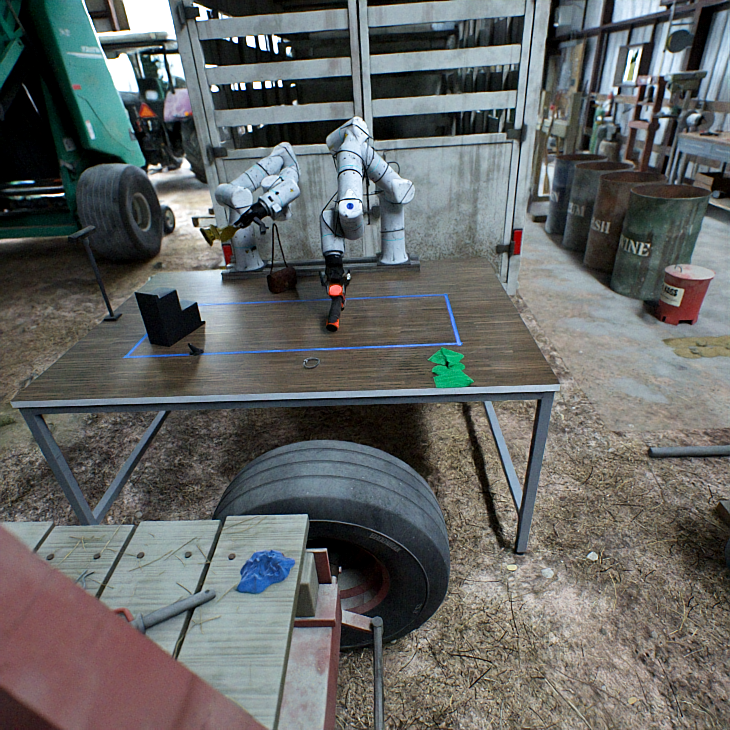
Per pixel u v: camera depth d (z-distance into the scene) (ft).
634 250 13.098
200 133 9.486
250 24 8.572
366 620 4.737
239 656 3.110
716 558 6.404
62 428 9.839
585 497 7.443
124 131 20.509
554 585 6.210
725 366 10.332
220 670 3.042
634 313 12.768
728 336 11.382
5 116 19.173
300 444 4.936
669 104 25.858
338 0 17.505
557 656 5.460
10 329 14.354
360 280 8.115
